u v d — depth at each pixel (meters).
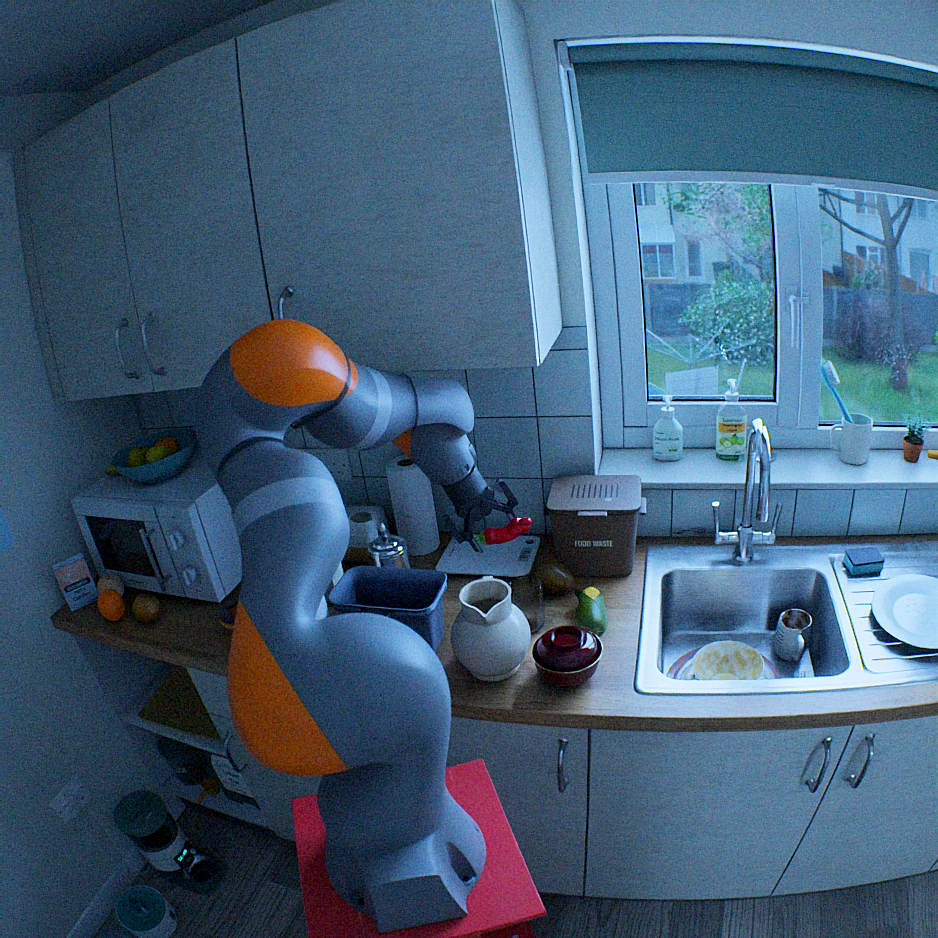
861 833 1.016
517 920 0.692
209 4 1.072
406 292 1.089
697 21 0.986
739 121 1.101
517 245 1.003
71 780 1.391
